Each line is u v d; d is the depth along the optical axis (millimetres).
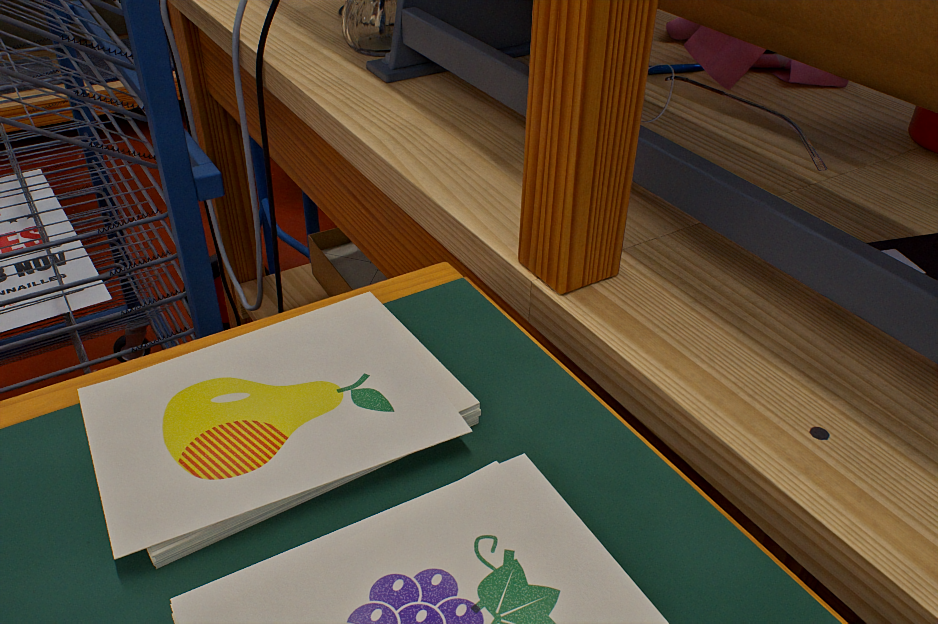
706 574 317
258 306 1072
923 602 308
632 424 488
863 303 396
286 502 336
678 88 727
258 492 330
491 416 386
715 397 399
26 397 392
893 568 320
